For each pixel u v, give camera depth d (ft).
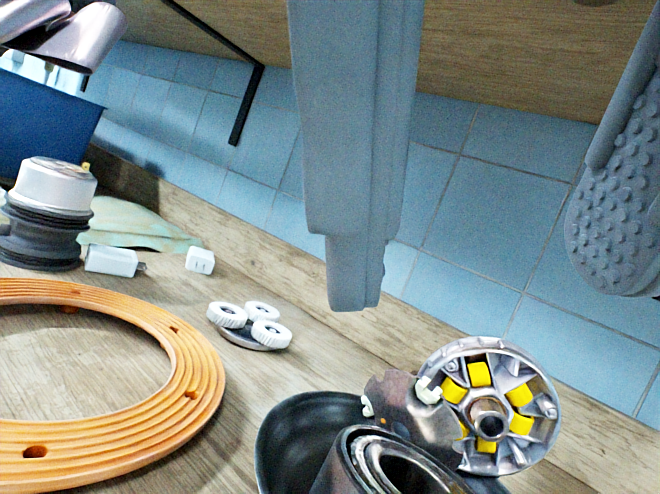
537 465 1.389
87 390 0.923
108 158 3.375
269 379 1.288
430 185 1.882
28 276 1.347
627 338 1.417
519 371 0.970
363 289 0.254
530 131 1.668
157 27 2.617
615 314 1.443
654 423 1.353
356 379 1.532
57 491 0.667
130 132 3.363
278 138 2.436
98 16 0.502
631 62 0.247
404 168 0.203
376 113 0.178
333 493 0.684
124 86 3.504
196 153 2.848
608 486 1.346
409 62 0.166
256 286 2.226
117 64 3.616
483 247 1.721
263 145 2.498
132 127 3.355
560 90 1.360
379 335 1.861
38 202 1.375
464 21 1.166
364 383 1.524
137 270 1.780
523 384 0.932
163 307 1.512
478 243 1.734
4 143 2.363
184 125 2.963
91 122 2.679
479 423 0.894
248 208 2.507
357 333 1.923
